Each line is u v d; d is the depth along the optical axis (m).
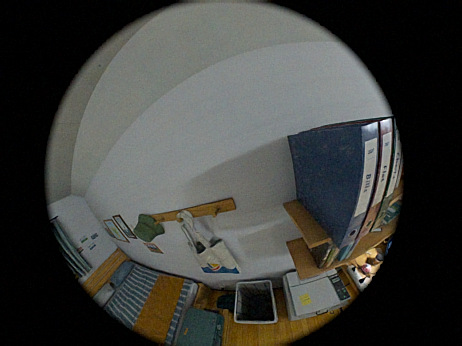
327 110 0.272
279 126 0.338
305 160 0.270
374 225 0.112
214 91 0.329
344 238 0.139
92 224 1.059
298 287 0.450
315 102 0.275
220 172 0.439
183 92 0.343
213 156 0.420
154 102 0.370
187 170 0.461
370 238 0.219
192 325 0.398
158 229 0.617
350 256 0.236
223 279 0.861
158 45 0.174
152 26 0.112
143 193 0.574
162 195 0.545
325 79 0.226
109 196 0.711
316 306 0.269
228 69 0.290
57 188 0.423
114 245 1.306
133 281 0.907
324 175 0.197
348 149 0.110
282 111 0.317
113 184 0.626
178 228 0.626
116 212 0.782
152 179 0.518
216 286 1.010
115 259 1.168
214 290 1.082
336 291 0.273
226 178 0.444
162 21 0.109
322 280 0.398
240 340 0.394
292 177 0.394
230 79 0.304
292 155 0.350
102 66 0.137
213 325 0.394
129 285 0.827
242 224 0.521
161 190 0.533
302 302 0.340
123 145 0.478
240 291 0.725
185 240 0.665
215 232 0.576
